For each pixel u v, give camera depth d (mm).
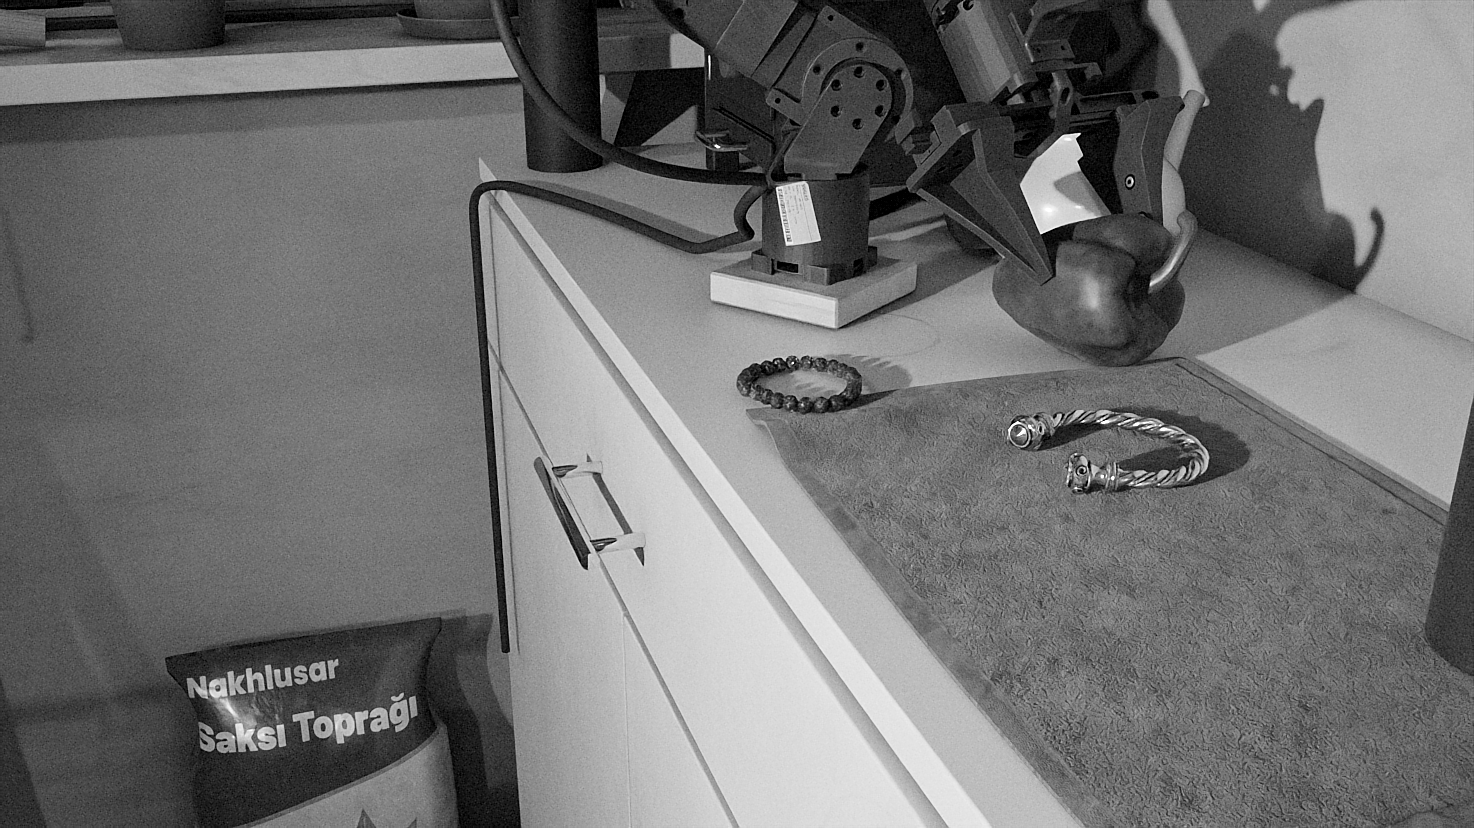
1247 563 544
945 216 826
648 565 756
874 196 1077
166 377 1365
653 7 765
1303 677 472
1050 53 735
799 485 612
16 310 1303
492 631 1571
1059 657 484
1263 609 513
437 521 1505
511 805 1661
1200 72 971
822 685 513
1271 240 923
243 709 1402
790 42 770
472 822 1652
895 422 661
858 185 804
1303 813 408
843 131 775
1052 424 644
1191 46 977
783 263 835
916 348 770
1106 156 779
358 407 1434
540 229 994
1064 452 639
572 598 984
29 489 1363
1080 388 710
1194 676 473
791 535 571
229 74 1131
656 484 717
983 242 840
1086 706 457
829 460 632
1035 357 757
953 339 783
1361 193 842
